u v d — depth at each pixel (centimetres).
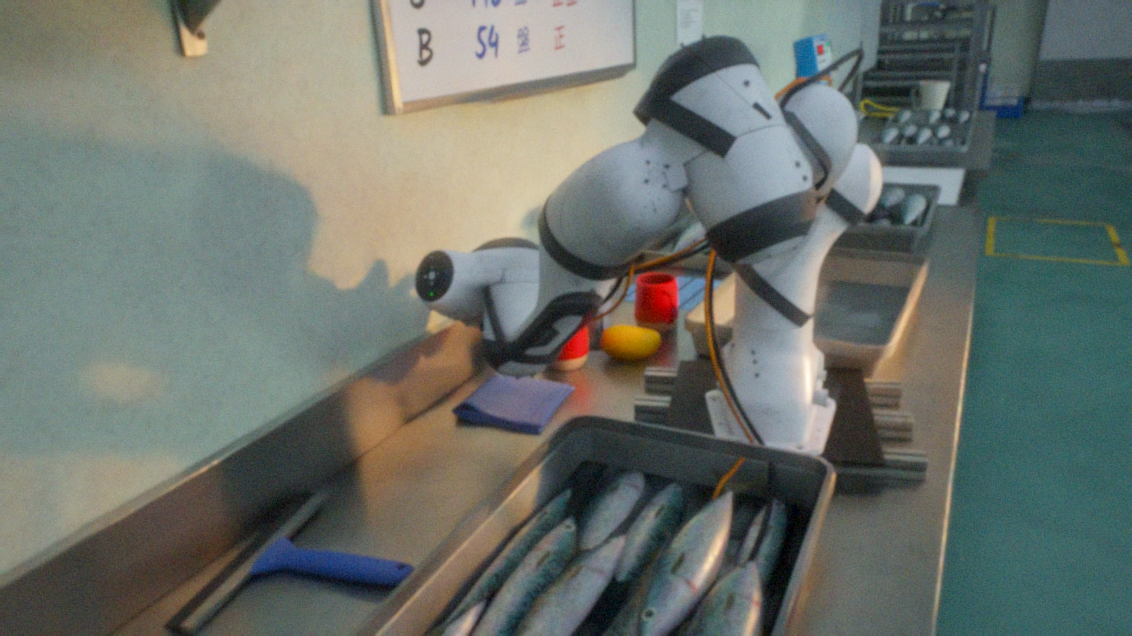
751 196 69.5
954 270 182.2
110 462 83.5
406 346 123.1
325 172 105.3
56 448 78.3
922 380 130.0
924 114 401.5
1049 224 526.6
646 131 74.3
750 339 108.7
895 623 79.4
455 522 99.0
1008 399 300.3
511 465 111.2
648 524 93.3
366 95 110.4
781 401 103.7
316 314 107.2
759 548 85.9
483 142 137.4
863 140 364.9
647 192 71.7
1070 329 360.2
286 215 100.3
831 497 100.2
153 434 87.6
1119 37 1014.1
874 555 89.3
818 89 76.0
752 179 69.3
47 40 72.8
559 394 129.7
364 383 114.2
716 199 70.9
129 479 85.7
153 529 86.5
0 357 72.7
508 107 143.1
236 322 95.6
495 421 122.1
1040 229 516.4
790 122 72.7
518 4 138.6
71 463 79.8
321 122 103.6
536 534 91.6
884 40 554.4
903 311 139.1
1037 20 1057.8
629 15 180.1
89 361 80.1
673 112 71.2
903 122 379.3
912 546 90.5
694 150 71.2
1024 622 193.2
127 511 83.6
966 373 322.9
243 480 96.7
